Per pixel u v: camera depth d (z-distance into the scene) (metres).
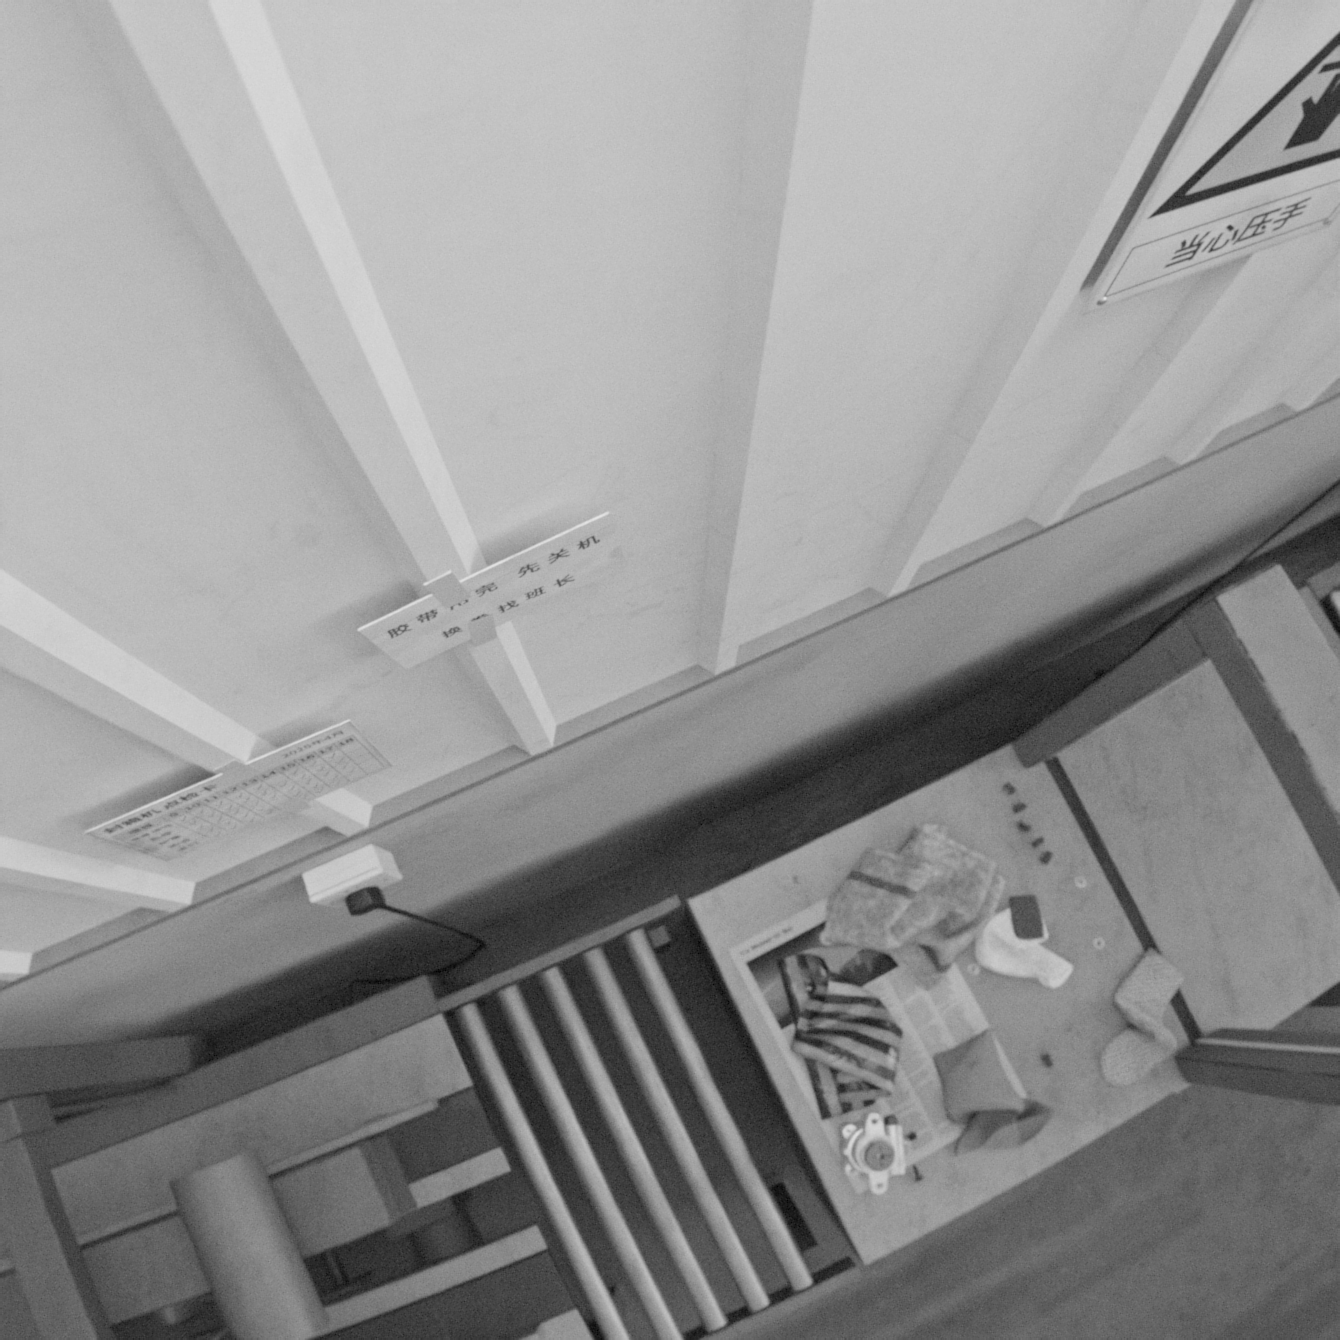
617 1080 2.067
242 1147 1.456
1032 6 0.376
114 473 0.400
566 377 0.493
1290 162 0.545
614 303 0.455
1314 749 0.952
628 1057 1.514
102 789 0.681
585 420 0.537
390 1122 1.403
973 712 2.313
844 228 0.475
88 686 0.508
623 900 2.182
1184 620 1.069
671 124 0.365
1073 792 1.641
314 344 0.364
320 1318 0.937
